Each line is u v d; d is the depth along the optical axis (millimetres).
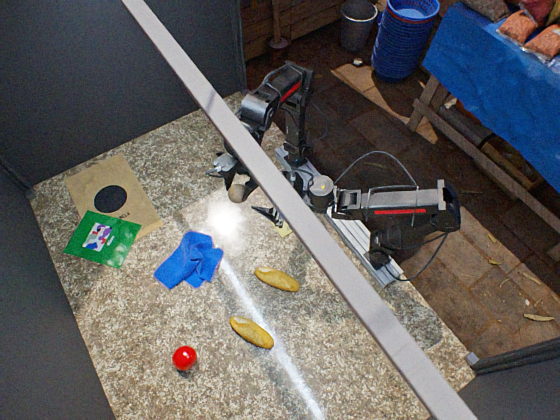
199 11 1286
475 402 902
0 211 1088
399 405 1087
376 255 1152
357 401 1092
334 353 1155
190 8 1259
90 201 1405
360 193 971
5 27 995
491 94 1852
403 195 930
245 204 1406
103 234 1339
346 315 1212
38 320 944
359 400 1093
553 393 651
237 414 1073
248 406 1083
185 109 1588
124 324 1191
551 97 1635
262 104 875
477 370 1116
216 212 1389
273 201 538
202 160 1501
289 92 985
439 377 426
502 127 1886
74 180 1449
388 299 1238
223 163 908
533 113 1723
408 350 440
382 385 1113
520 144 1857
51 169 1427
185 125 1588
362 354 1155
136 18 734
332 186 933
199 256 1259
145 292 1242
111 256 1299
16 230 1127
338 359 1147
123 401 1085
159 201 1409
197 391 1100
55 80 1182
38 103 1206
